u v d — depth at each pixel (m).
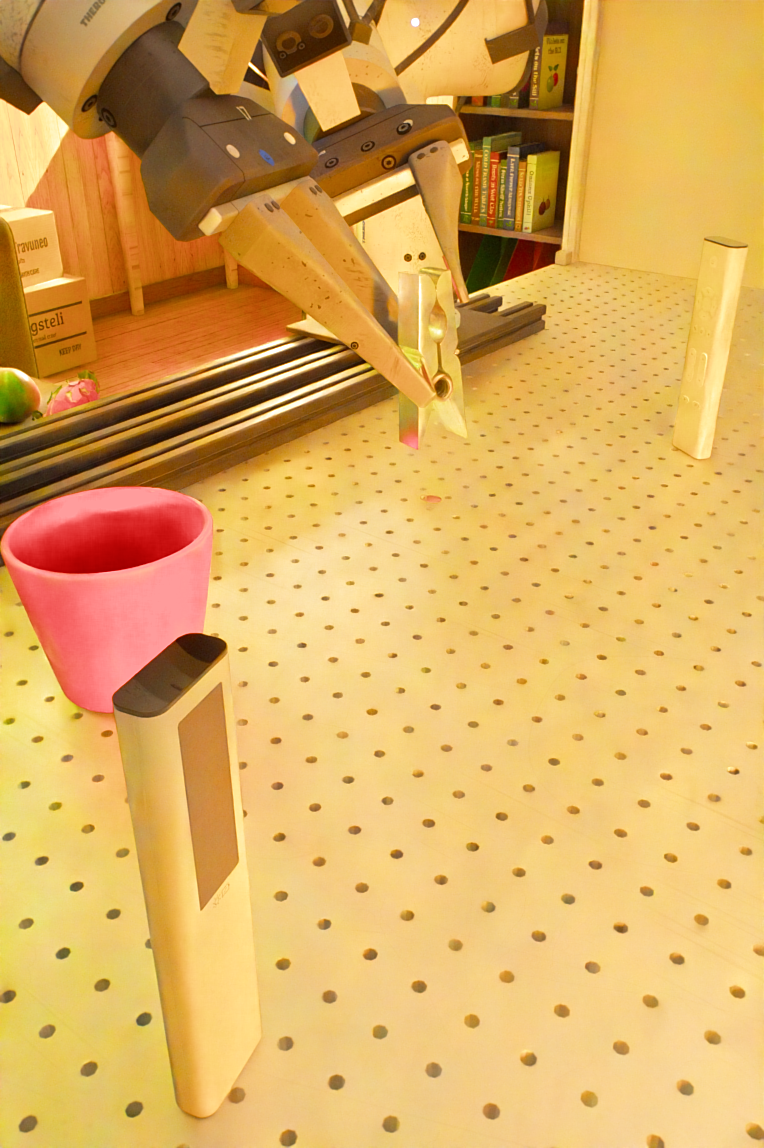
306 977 0.406
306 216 0.451
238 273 4.303
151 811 0.286
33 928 0.427
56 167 3.525
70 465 0.785
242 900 0.340
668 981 0.405
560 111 2.958
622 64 1.366
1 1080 0.368
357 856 0.462
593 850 0.466
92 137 0.444
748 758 0.524
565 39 2.993
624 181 1.425
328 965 0.410
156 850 0.293
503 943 0.421
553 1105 0.360
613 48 1.366
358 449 0.880
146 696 0.274
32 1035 0.384
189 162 0.380
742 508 0.781
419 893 0.443
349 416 0.950
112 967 0.410
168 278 4.070
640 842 0.471
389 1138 0.350
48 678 0.581
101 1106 0.360
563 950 0.418
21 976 0.406
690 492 0.806
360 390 0.949
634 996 0.399
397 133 0.535
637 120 1.382
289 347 1.035
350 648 0.610
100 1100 0.361
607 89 1.391
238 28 0.397
